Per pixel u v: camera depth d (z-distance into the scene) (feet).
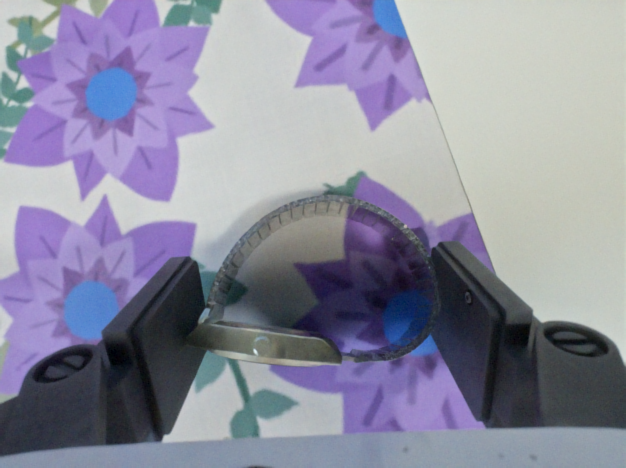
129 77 0.436
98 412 0.179
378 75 0.411
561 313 0.371
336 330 0.391
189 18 0.437
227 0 0.435
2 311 0.424
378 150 0.404
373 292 0.391
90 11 0.448
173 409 0.278
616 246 0.372
